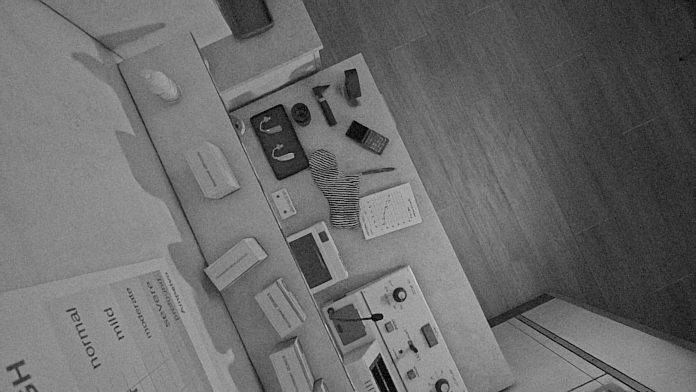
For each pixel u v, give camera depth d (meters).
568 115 2.377
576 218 2.358
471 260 2.351
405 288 1.549
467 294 1.600
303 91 1.626
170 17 0.937
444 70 2.386
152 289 0.668
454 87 2.383
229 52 1.429
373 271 1.603
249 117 1.623
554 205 2.360
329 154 1.609
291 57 1.428
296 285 0.936
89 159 0.665
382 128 1.621
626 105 2.378
